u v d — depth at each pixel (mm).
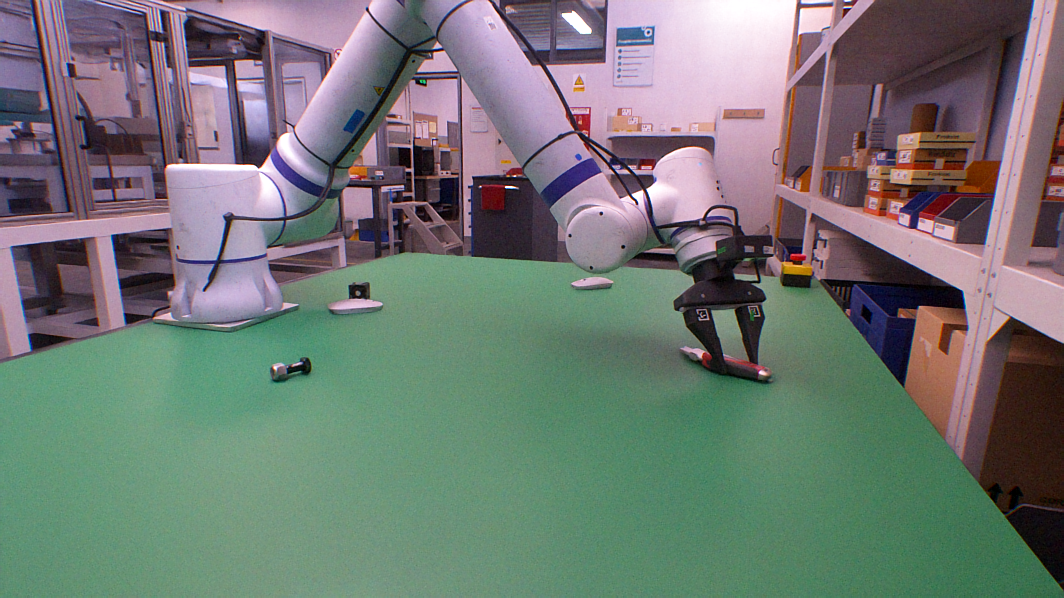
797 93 4141
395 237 8157
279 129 3859
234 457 622
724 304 914
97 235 2807
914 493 571
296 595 427
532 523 516
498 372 882
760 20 6101
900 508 546
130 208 2976
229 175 1057
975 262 879
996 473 965
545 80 6886
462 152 7452
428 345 1006
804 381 863
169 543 483
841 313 1262
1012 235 790
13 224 2484
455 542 489
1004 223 802
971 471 871
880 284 2118
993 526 521
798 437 685
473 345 1009
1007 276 782
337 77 1093
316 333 1066
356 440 663
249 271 1113
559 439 672
